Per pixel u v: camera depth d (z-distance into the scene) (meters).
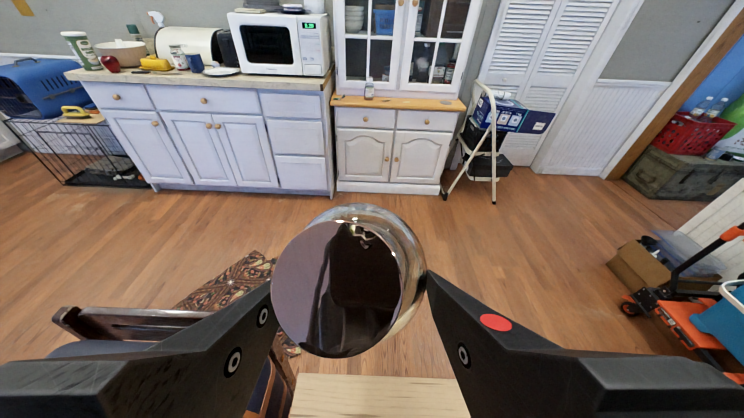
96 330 0.557
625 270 1.533
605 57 1.833
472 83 1.860
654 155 2.208
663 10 1.661
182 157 1.827
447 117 1.727
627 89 1.979
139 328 0.553
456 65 1.616
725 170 2.021
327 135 1.695
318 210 1.967
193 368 0.061
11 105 1.678
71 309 0.513
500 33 1.860
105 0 1.700
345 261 0.057
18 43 1.881
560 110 2.211
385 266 0.057
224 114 1.600
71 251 1.586
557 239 1.813
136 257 1.568
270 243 1.692
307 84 1.425
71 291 1.381
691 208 2.151
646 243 1.436
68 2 1.712
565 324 1.333
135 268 1.507
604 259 1.684
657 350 1.247
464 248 1.717
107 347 0.358
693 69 1.818
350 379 0.345
